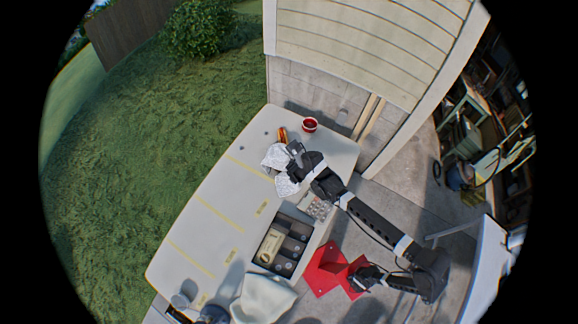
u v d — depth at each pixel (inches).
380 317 41.75
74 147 65.77
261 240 29.03
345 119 48.19
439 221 58.51
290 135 39.06
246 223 30.25
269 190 33.28
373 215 16.76
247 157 36.20
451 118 71.94
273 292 24.09
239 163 35.49
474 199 58.00
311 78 46.28
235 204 31.71
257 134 38.84
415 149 75.26
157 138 71.69
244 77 90.97
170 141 70.92
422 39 22.75
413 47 25.19
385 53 30.05
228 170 34.71
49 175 52.27
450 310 36.61
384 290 47.00
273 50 43.52
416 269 10.95
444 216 59.47
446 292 42.13
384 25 25.28
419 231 56.99
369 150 56.26
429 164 71.76
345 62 37.40
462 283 42.30
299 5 29.99
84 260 36.82
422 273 9.85
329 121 56.01
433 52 23.14
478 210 59.72
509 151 34.37
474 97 50.81
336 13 28.21
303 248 27.59
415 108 34.73
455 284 43.03
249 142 37.83
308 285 48.98
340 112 47.38
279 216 29.96
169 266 24.99
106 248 43.97
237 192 32.78
